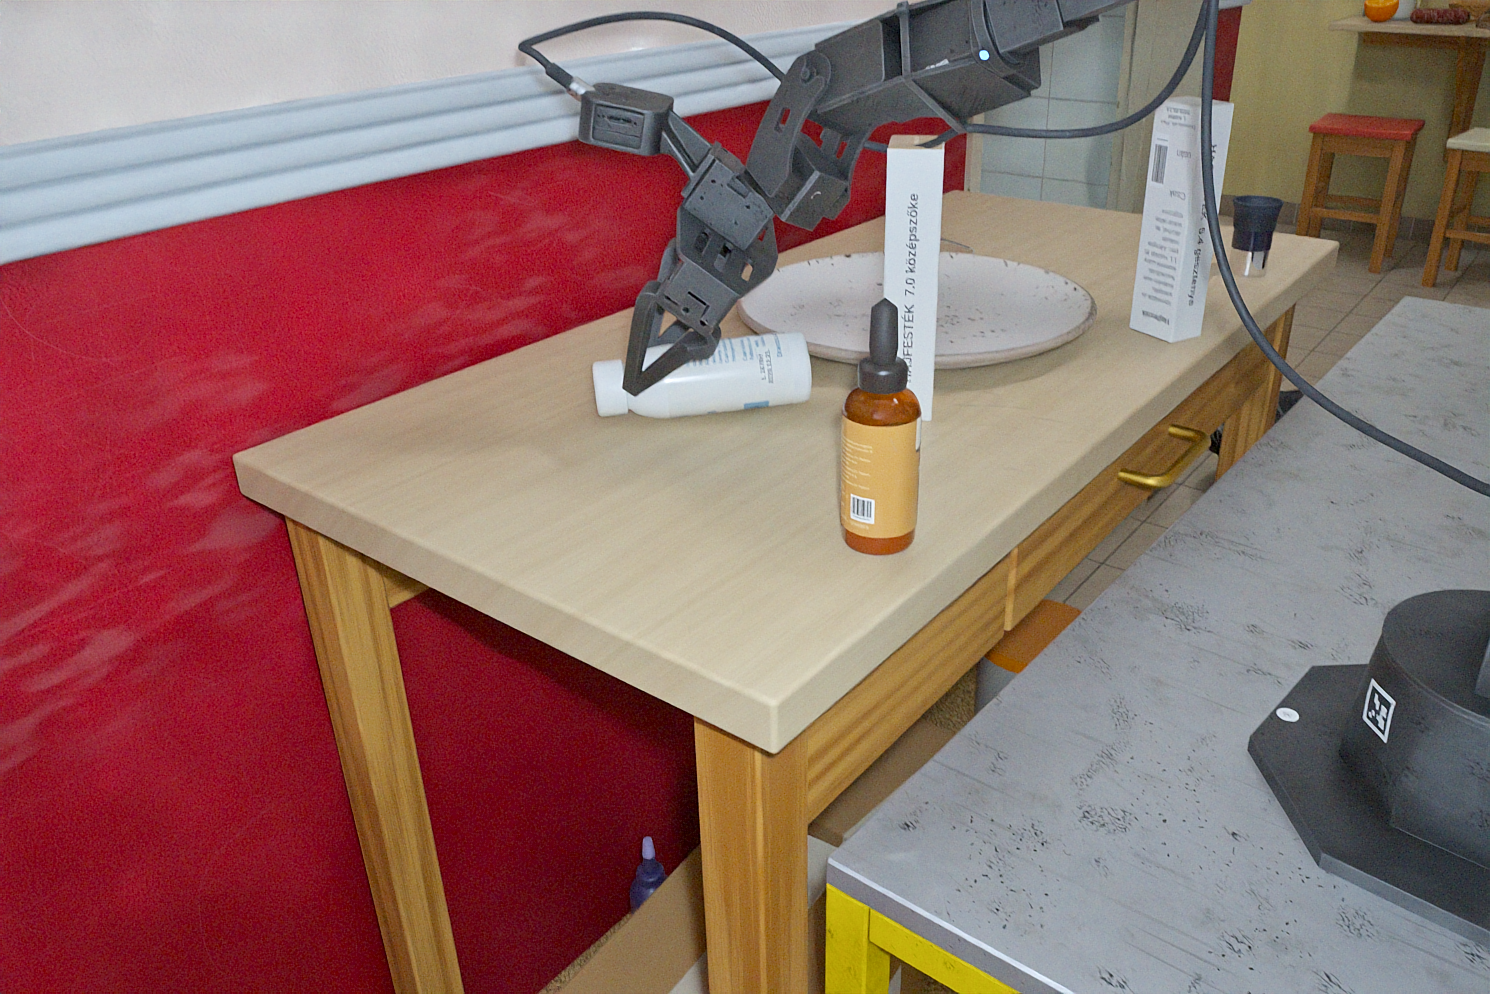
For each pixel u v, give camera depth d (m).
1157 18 1.930
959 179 1.380
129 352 0.663
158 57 0.633
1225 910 0.503
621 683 1.113
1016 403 0.751
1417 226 4.038
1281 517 0.826
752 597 0.545
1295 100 4.144
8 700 0.658
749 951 0.584
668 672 0.508
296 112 0.694
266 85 0.686
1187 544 0.795
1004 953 0.486
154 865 0.761
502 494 0.650
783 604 0.539
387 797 0.817
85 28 0.600
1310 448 0.930
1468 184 3.600
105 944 0.747
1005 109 2.248
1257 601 0.727
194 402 0.703
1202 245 0.824
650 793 1.200
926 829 0.554
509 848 1.045
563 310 0.927
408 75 0.761
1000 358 0.766
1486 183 3.864
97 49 0.608
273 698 0.803
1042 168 2.245
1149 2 1.917
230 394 0.720
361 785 0.816
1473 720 0.492
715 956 0.606
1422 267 3.765
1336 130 3.606
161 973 0.786
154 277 0.664
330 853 0.880
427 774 0.940
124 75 0.622
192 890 0.790
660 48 0.926
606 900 1.187
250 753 0.800
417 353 0.825
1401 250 3.956
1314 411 0.998
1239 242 0.990
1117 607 0.725
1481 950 0.477
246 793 0.805
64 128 0.605
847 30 0.604
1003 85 0.587
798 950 0.609
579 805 1.110
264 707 0.799
